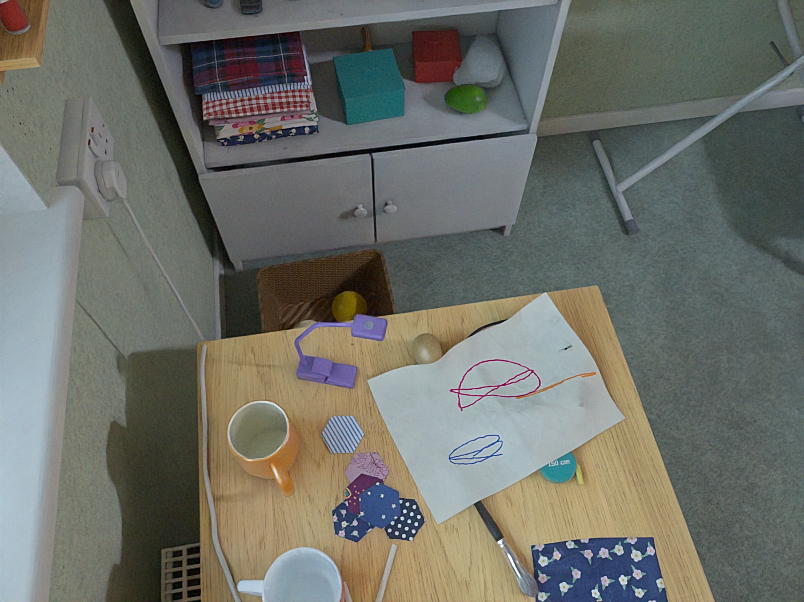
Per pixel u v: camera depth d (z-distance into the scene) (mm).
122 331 993
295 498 831
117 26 1199
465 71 1580
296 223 1687
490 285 1854
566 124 2104
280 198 1592
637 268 1885
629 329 1787
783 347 1763
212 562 793
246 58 1386
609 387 909
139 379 1041
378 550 801
